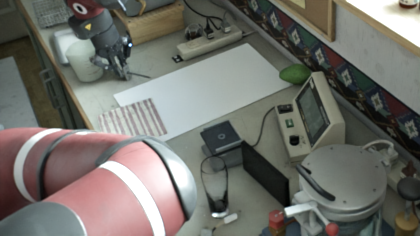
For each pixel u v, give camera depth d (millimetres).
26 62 3301
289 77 1546
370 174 1038
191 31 1767
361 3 976
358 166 1054
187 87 1593
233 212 1237
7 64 1678
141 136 620
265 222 1211
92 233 498
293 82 1553
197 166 1352
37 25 1913
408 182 943
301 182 1036
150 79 1638
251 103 1524
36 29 1893
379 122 1378
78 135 718
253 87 1575
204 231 1155
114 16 1930
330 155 1081
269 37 1748
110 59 1581
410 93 1229
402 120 1292
